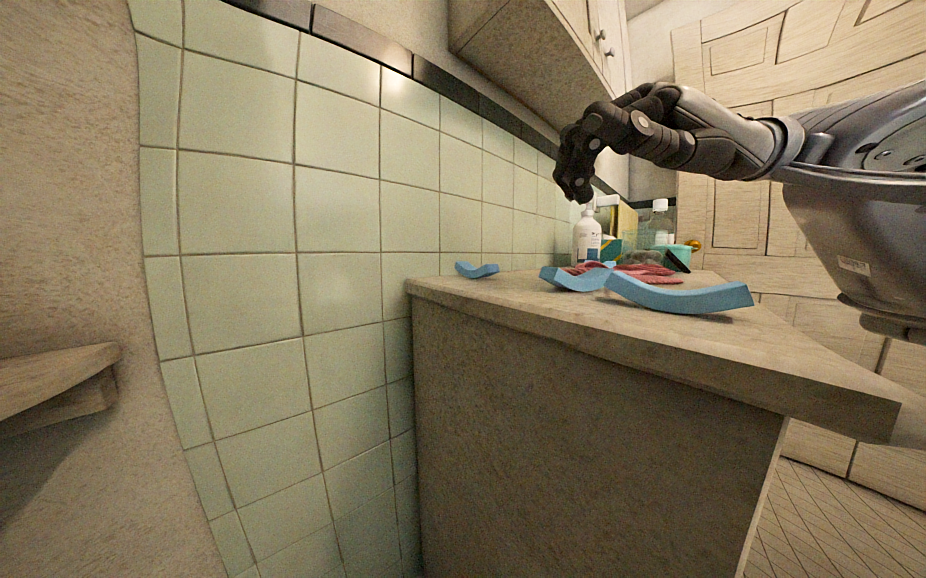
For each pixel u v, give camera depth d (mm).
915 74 519
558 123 575
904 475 572
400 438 364
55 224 133
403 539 386
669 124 152
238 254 216
